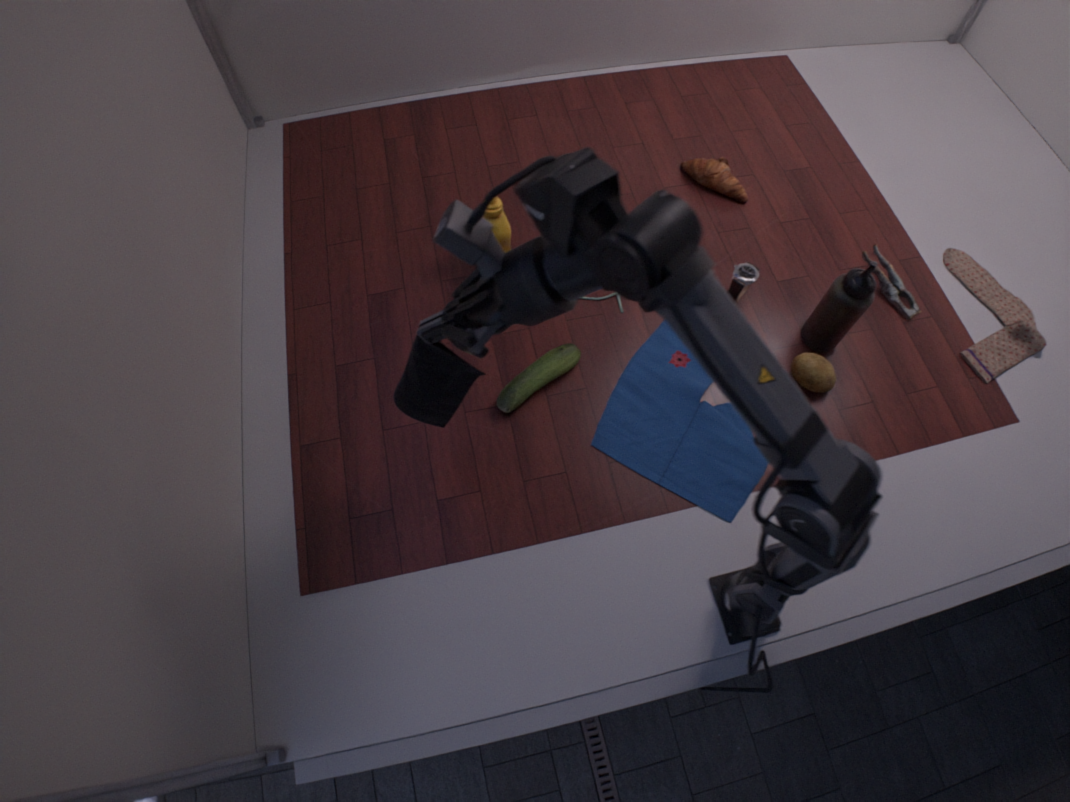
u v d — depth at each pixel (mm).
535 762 1430
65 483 521
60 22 609
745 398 471
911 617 860
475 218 513
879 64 1445
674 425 987
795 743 1452
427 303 1087
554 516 919
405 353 1041
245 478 936
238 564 855
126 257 704
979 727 1461
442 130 1291
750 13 1342
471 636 841
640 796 1399
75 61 636
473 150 1264
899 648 1554
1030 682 1511
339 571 876
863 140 1310
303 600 857
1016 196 1251
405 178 1225
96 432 585
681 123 1314
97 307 625
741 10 1330
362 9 1140
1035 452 978
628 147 1275
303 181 1220
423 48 1249
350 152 1259
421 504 924
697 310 454
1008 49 1373
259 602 853
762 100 1359
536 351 1047
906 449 976
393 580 873
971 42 1476
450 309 611
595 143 1279
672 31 1347
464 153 1259
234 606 811
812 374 976
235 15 1081
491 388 1014
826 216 1201
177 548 698
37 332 518
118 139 721
